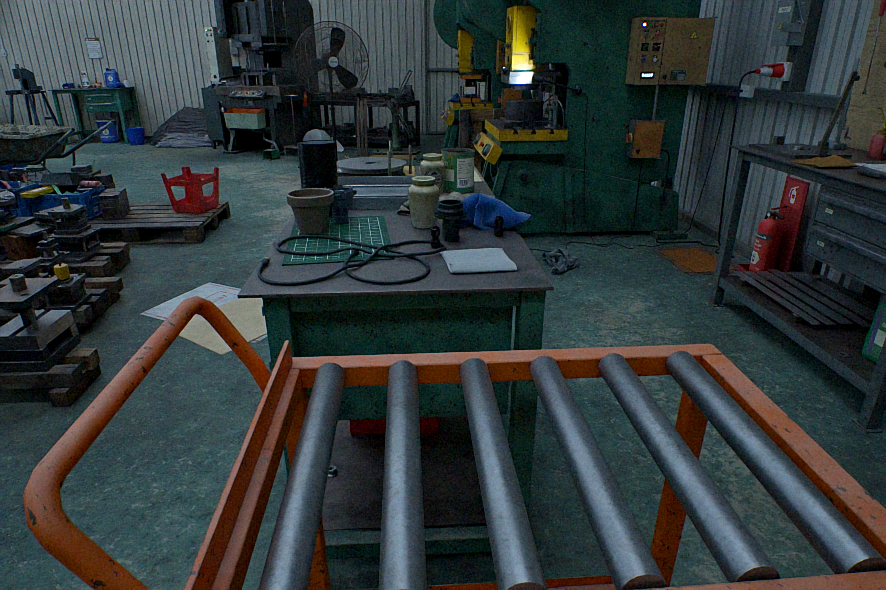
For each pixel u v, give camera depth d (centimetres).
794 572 146.1
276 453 74.2
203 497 172.7
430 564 149.9
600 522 61.0
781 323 249.0
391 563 55.2
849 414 211.2
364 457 164.3
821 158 232.8
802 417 209.9
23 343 210.5
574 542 156.5
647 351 96.7
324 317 116.8
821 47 309.1
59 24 874.2
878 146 242.4
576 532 159.8
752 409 81.4
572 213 409.0
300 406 94.8
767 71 321.3
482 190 184.7
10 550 152.9
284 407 81.6
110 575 48.2
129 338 271.0
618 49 374.2
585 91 383.4
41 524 45.6
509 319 119.6
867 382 201.3
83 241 329.5
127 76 911.6
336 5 890.0
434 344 120.8
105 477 180.7
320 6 890.3
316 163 146.0
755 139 372.8
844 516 60.7
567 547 154.9
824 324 244.2
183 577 145.7
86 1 864.4
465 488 152.3
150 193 562.3
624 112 390.4
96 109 870.9
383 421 172.6
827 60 305.0
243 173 655.7
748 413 82.4
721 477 180.2
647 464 186.4
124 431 203.2
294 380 88.4
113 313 297.7
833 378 235.2
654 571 54.0
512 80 383.1
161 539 157.3
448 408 127.3
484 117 569.2
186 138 856.9
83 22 875.5
